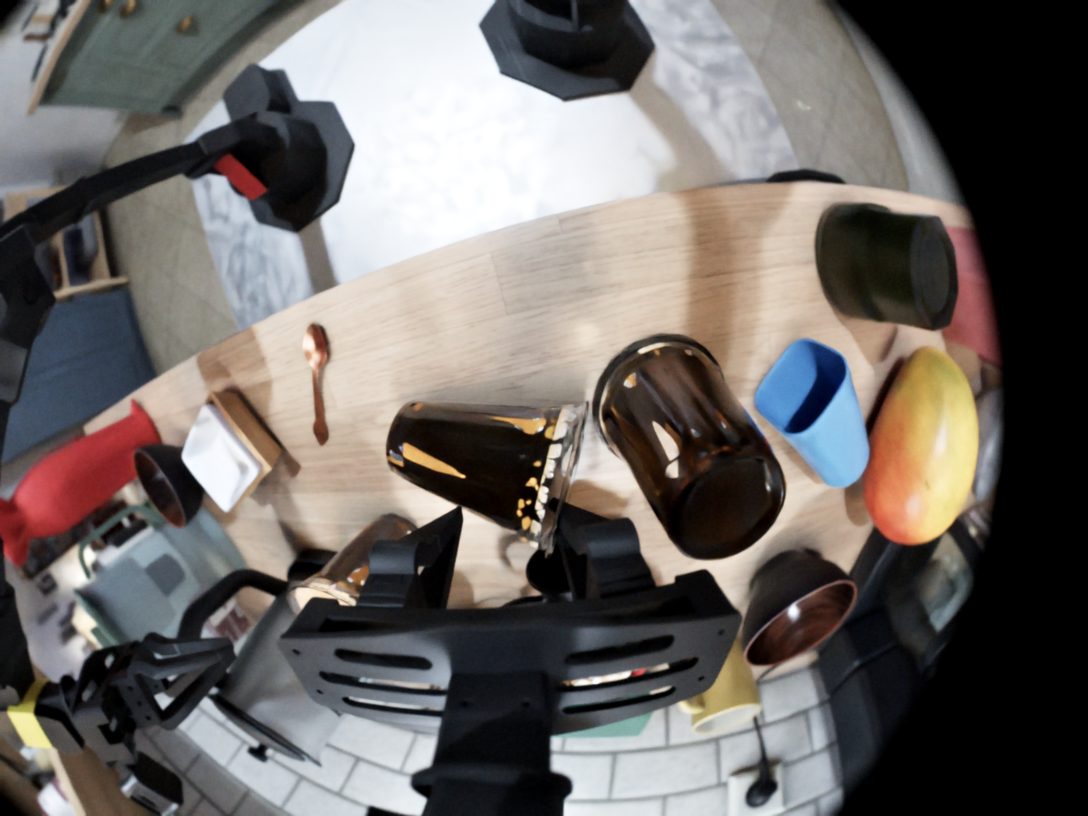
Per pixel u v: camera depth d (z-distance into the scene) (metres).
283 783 0.312
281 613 0.303
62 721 0.074
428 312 0.232
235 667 0.250
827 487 0.160
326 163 0.390
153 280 1.603
